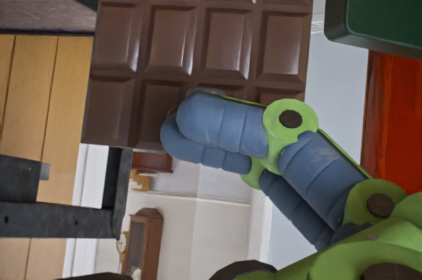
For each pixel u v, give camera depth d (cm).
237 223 563.0
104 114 25.6
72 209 132.3
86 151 232.8
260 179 22.1
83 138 25.7
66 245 227.3
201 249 544.4
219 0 25.8
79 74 228.6
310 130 20.2
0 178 121.2
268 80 25.0
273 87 25.0
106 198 152.6
